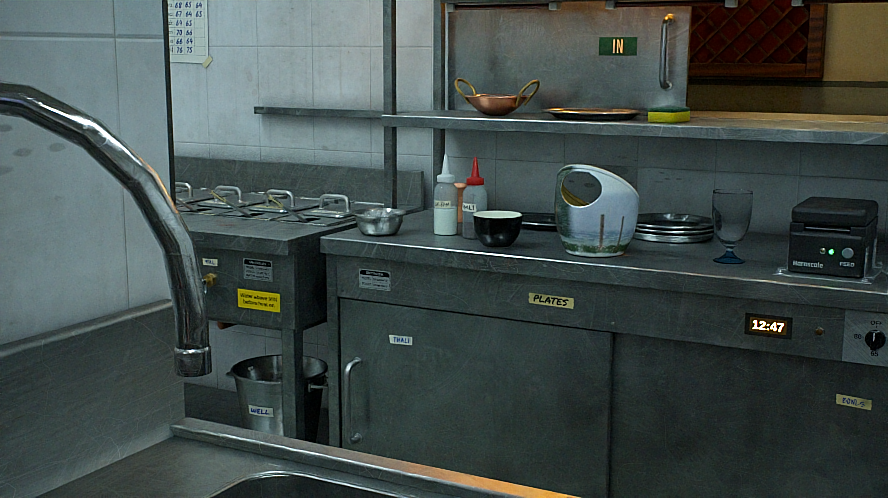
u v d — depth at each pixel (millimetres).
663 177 2772
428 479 1083
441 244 2473
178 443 1213
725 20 3990
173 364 1239
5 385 1034
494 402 2451
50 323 1105
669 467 2307
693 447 2274
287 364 2629
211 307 2702
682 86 2676
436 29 2920
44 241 1089
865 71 3856
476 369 2459
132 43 1170
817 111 3953
